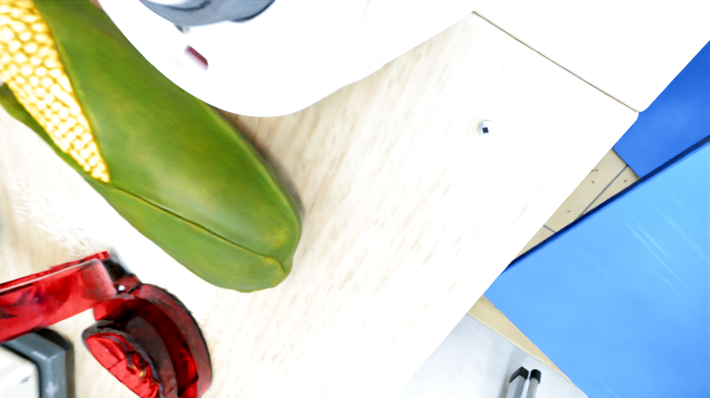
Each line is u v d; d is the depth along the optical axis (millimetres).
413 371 277
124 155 191
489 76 177
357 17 91
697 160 292
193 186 195
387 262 242
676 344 359
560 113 174
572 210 1137
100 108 190
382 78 193
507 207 200
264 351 324
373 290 256
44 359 394
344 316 275
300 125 220
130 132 191
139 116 193
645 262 335
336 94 205
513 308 398
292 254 220
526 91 175
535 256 365
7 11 198
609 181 1072
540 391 1236
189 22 85
